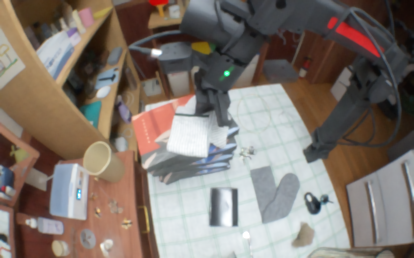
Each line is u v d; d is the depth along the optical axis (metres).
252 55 0.206
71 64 0.374
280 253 0.355
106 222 0.432
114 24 0.774
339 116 0.303
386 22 1.249
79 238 0.384
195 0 0.150
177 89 1.636
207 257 0.360
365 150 1.359
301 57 1.881
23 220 0.237
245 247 0.373
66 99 0.351
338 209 0.404
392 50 0.122
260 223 0.408
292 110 0.618
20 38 0.150
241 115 0.602
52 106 0.342
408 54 0.875
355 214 0.905
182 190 0.462
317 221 0.394
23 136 0.350
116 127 1.020
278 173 0.486
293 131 0.566
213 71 0.232
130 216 0.452
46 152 0.484
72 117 0.408
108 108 0.673
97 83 0.770
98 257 0.360
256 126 0.577
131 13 1.151
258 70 1.608
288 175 0.472
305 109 1.649
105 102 0.694
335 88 1.712
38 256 0.240
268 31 0.159
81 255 0.350
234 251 0.368
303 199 0.436
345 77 1.496
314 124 1.545
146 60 1.646
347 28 0.133
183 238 0.388
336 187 1.182
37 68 0.231
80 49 0.419
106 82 0.768
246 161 0.509
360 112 0.255
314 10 0.130
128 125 1.028
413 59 0.826
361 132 1.488
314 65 1.681
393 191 0.569
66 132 0.454
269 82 1.824
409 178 0.429
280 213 0.398
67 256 0.332
